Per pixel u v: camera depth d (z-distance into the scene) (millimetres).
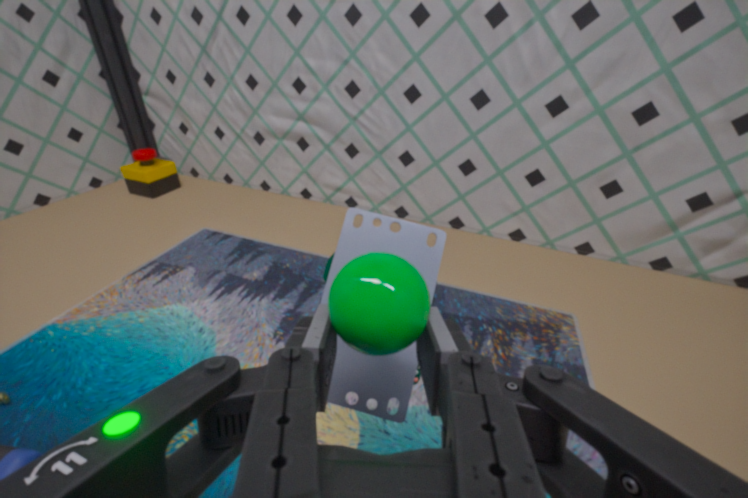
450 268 456
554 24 379
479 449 53
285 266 447
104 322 351
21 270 428
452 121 472
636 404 288
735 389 303
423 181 533
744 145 367
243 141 630
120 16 598
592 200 453
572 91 403
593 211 459
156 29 582
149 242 494
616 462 62
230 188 677
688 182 403
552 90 410
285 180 637
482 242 517
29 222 538
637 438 63
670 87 368
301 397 65
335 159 574
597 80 389
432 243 511
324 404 100
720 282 442
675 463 57
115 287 401
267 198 639
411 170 532
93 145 643
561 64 394
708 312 392
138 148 695
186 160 713
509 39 401
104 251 470
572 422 70
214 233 517
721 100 357
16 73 518
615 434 64
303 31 489
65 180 613
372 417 270
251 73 554
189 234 516
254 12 502
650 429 65
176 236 510
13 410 267
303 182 623
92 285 405
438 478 55
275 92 555
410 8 424
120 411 67
